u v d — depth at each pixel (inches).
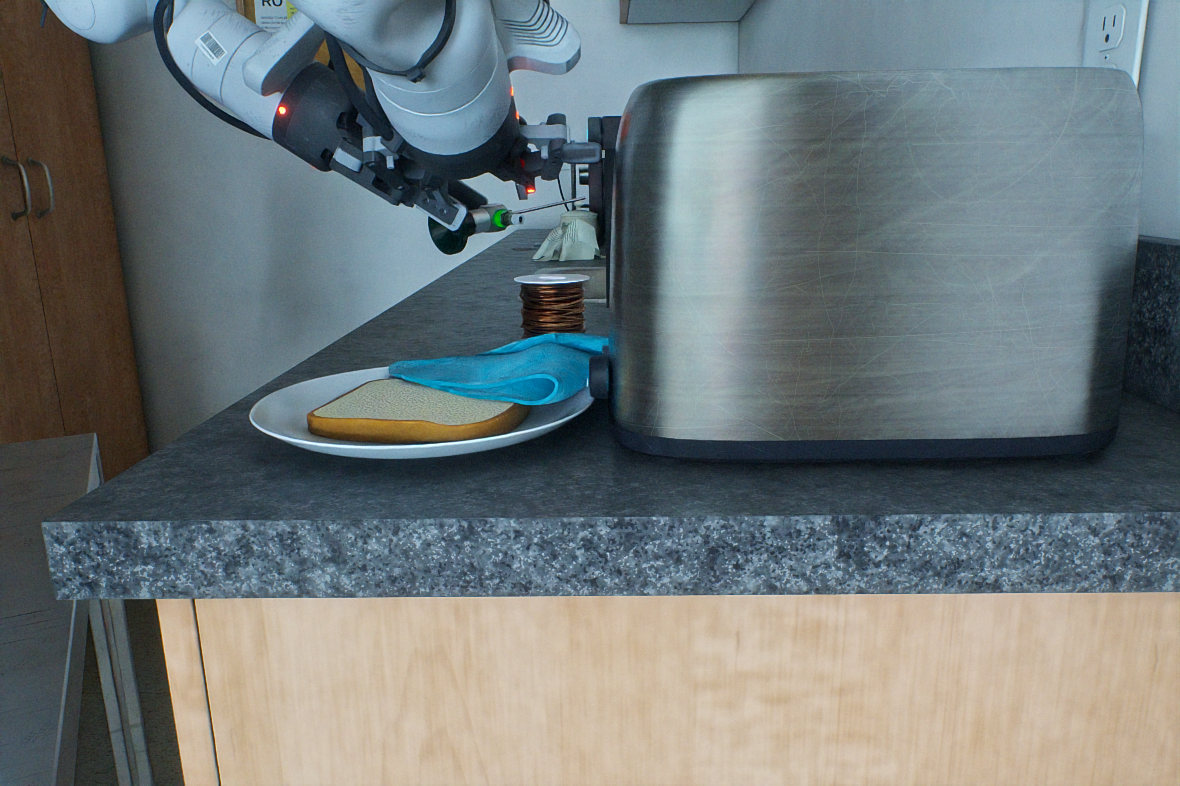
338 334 103.42
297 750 17.14
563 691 16.69
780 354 16.78
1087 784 16.96
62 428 89.68
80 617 27.88
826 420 17.06
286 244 100.88
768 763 16.99
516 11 19.63
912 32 41.03
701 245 16.46
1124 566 15.29
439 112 18.12
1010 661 16.33
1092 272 16.45
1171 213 22.39
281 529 15.46
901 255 16.28
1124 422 20.32
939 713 16.63
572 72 95.52
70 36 91.82
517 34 19.61
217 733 17.08
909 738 16.78
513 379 20.41
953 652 16.30
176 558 15.64
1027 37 29.89
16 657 23.53
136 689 47.03
